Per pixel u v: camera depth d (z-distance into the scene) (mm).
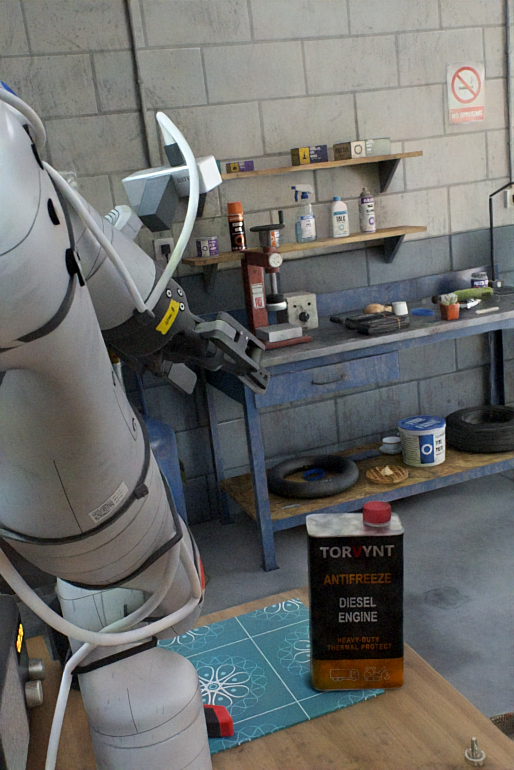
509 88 3832
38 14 3086
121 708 615
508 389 4199
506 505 3547
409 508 3630
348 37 3531
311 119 3542
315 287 3704
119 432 366
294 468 3613
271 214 3564
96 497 377
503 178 3942
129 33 3212
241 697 967
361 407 3913
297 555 3310
